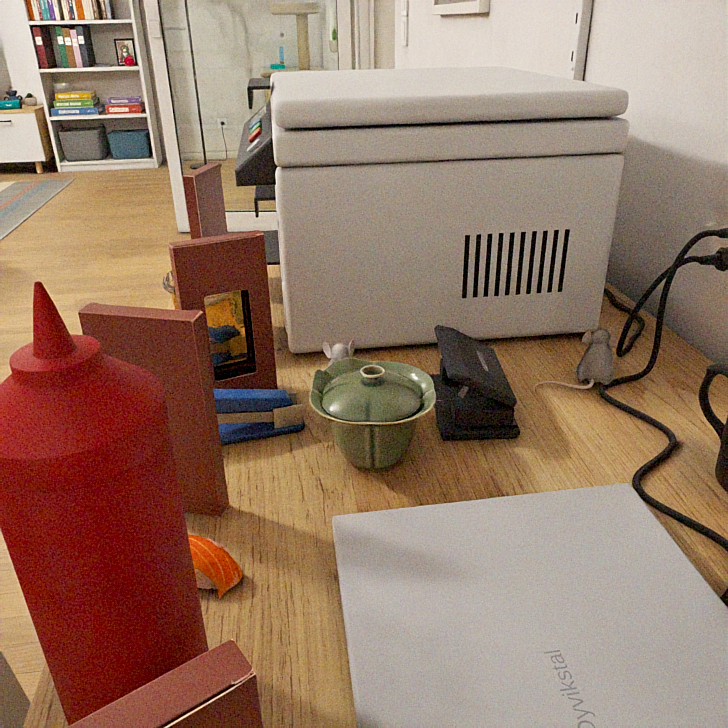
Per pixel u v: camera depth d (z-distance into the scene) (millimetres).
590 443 574
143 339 438
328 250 675
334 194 650
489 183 665
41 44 5073
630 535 440
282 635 400
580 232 702
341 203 655
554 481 528
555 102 638
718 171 703
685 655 357
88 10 5034
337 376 559
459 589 404
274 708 358
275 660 385
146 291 2990
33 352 270
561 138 654
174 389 451
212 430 467
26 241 3722
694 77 731
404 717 331
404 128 634
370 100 618
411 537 446
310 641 396
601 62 933
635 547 430
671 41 768
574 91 642
